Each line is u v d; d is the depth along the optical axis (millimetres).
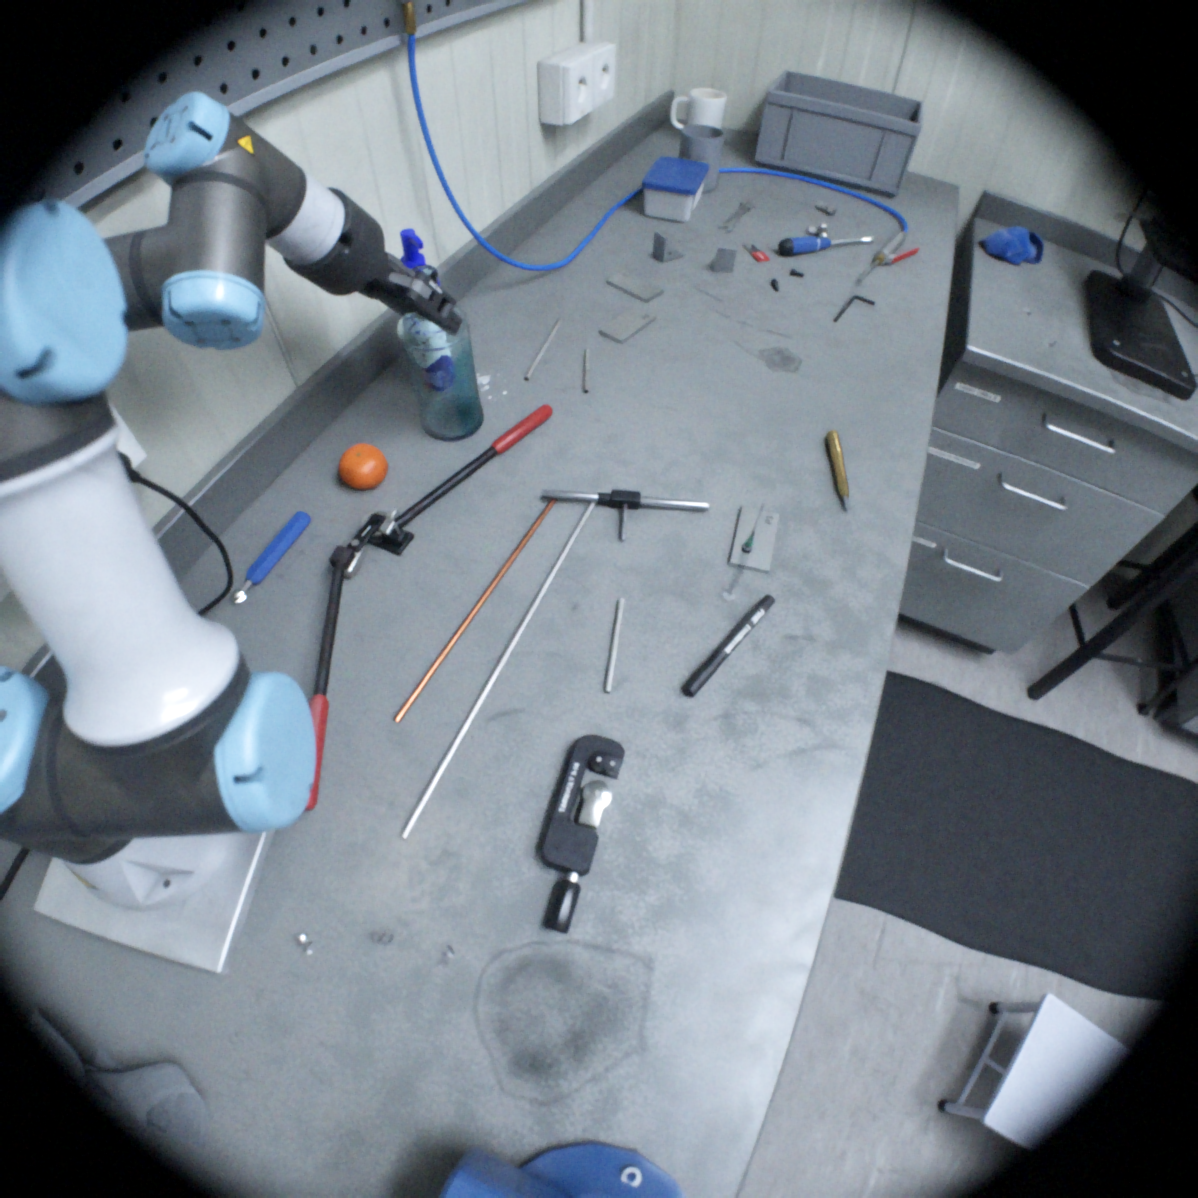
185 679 275
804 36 1095
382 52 576
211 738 288
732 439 721
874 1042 1111
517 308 866
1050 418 980
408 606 589
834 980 1177
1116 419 922
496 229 888
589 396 760
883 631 580
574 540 630
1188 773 1396
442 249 821
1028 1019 1116
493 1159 329
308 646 564
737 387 774
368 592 597
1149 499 993
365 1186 344
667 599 597
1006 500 1144
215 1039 389
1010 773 1405
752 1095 380
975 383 999
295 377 671
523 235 965
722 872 462
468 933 437
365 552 610
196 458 588
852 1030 1125
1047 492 1088
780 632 578
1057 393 915
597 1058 394
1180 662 1441
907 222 1066
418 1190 345
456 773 502
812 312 875
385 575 609
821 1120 1038
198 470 596
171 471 566
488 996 414
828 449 715
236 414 614
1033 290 1049
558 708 534
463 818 482
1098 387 891
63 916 411
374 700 536
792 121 1079
